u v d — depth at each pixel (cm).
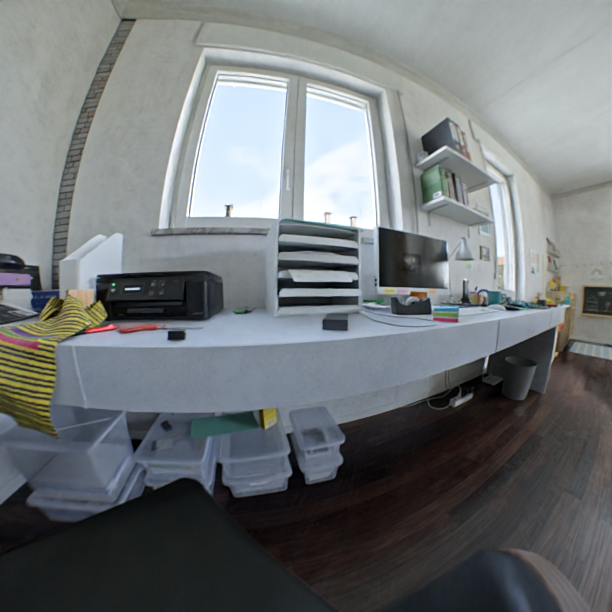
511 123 136.7
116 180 69.1
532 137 142.4
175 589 10.6
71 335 25.8
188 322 50.2
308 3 64.8
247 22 72.7
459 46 78.7
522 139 152.5
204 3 56.2
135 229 76.1
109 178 67.5
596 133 93.3
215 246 89.7
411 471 72.6
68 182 59.5
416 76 117.1
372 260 115.5
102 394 23.7
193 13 59.6
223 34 70.1
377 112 125.1
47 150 44.8
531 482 46.3
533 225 203.7
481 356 52.7
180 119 76.3
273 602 11.4
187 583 11.7
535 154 167.0
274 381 33.3
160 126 72.5
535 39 52.0
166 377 27.6
